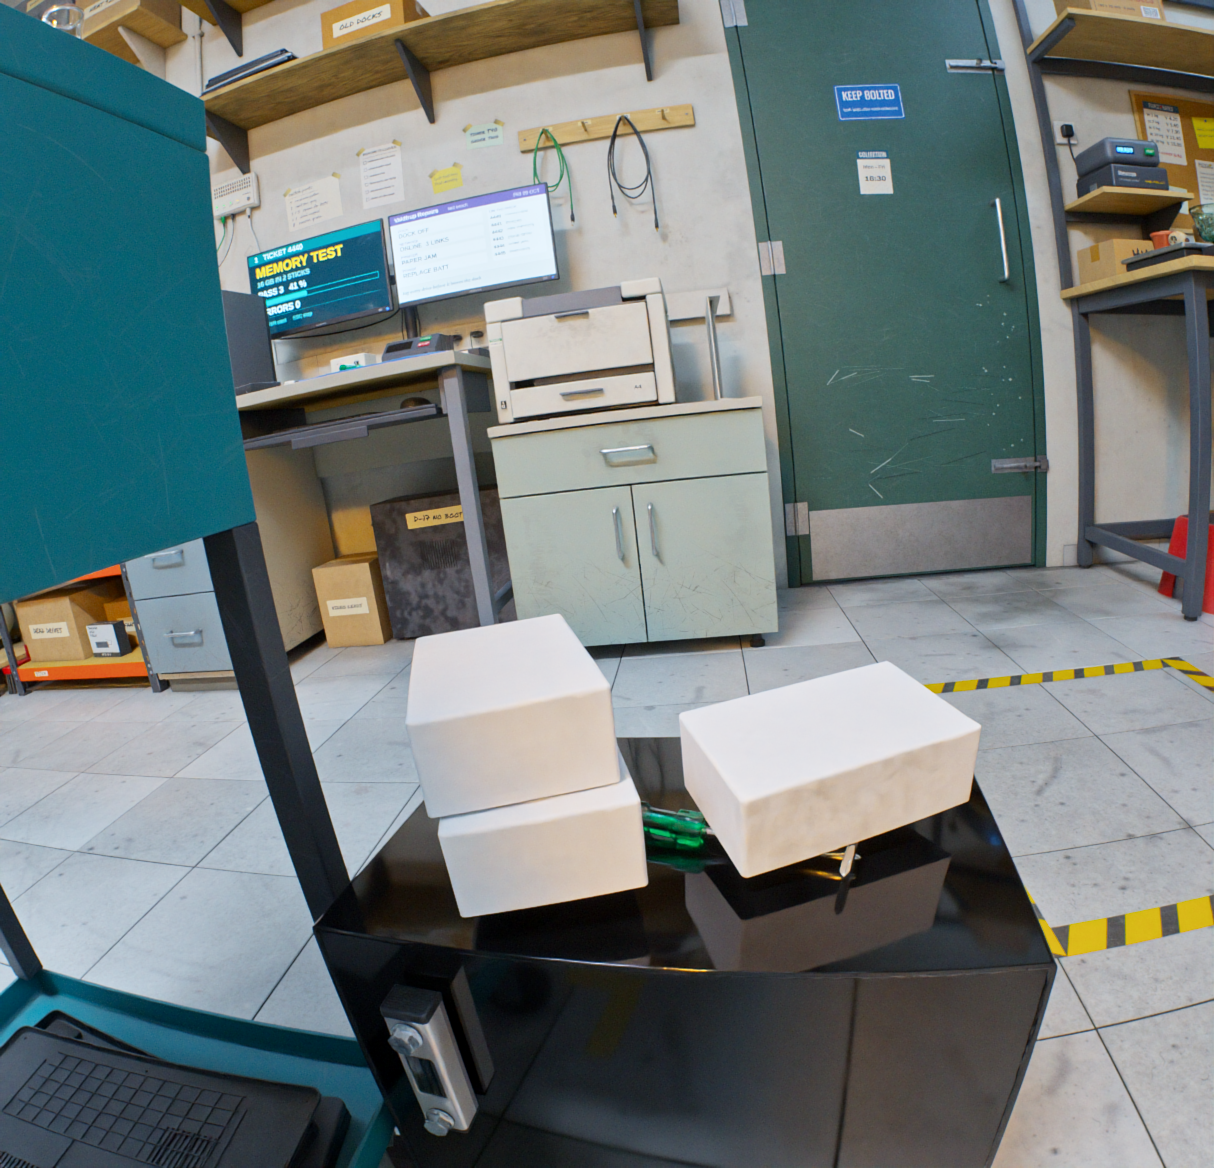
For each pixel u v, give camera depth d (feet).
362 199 6.764
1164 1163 1.199
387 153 6.590
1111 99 5.295
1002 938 0.924
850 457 6.798
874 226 6.146
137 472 0.949
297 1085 1.419
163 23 5.943
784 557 7.173
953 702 4.151
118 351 0.903
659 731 4.399
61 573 0.798
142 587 5.884
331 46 5.585
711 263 6.497
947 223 6.014
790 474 6.936
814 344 6.557
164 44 6.368
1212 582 4.722
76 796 4.194
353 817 3.742
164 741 5.075
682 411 5.075
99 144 0.816
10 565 0.715
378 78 6.199
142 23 5.792
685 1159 1.148
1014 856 2.645
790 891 1.142
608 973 1.041
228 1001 2.353
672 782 1.572
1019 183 5.763
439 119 6.428
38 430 0.760
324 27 5.536
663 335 5.105
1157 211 5.263
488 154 6.477
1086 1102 1.474
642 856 1.083
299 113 6.565
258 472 6.332
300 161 6.720
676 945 1.055
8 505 0.713
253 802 3.994
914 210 6.035
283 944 2.700
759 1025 1.003
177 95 0.974
